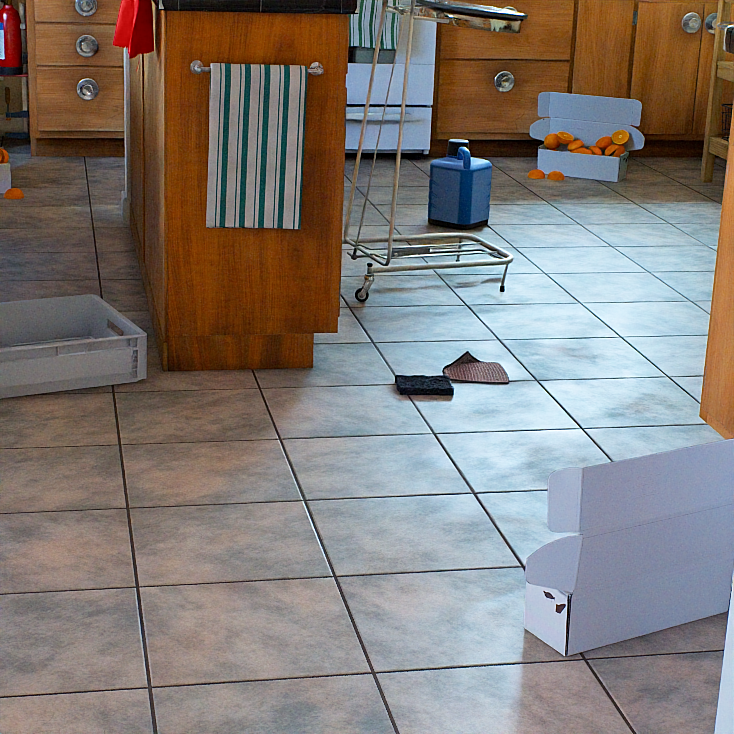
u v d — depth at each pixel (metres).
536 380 3.837
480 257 5.038
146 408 3.530
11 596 2.609
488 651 2.486
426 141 6.617
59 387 3.610
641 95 6.791
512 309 4.449
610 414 3.608
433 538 2.900
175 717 2.259
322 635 2.517
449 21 4.373
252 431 3.411
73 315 3.969
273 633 2.517
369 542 2.872
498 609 2.630
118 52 6.302
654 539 2.497
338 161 3.711
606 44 6.689
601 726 2.279
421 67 6.501
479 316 4.365
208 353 3.796
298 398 3.635
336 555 2.813
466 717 2.289
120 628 2.515
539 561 2.411
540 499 3.100
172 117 3.602
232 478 3.147
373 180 6.219
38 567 2.719
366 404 3.612
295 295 3.793
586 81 6.723
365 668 2.418
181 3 3.507
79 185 5.909
